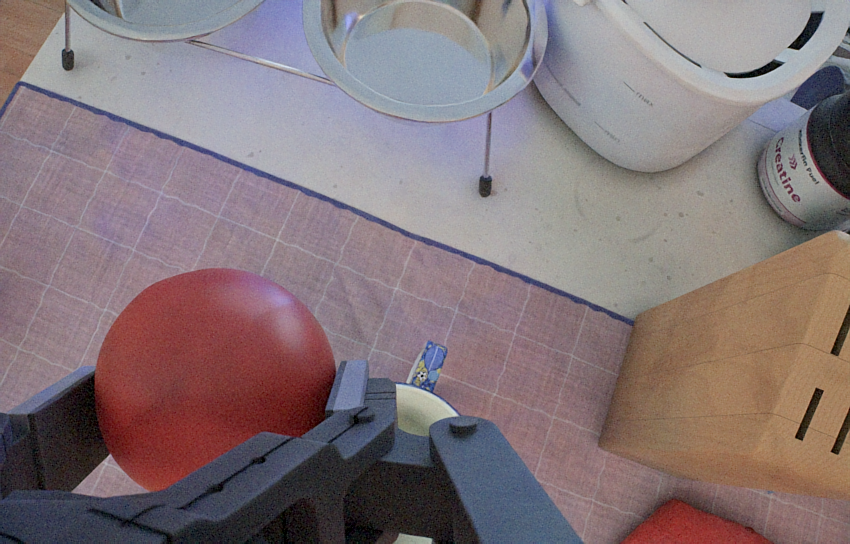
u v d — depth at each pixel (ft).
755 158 1.717
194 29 1.285
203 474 0.266
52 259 1.413
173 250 1.453
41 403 0.407
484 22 1.559
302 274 1.477
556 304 1.535
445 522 0.346
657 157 1.521
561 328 1.521
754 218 1.668
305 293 1.467
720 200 1.668
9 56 4.637
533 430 1.453
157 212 1.471
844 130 1.376
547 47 1.501
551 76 1.549
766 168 1.647
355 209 1.532
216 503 0.241
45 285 1.396
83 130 1.497
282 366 0.440
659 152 1.493
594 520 1.419
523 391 1.473
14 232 1.416
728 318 1.081
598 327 1.533
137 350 0.428
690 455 1.053
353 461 0.323
